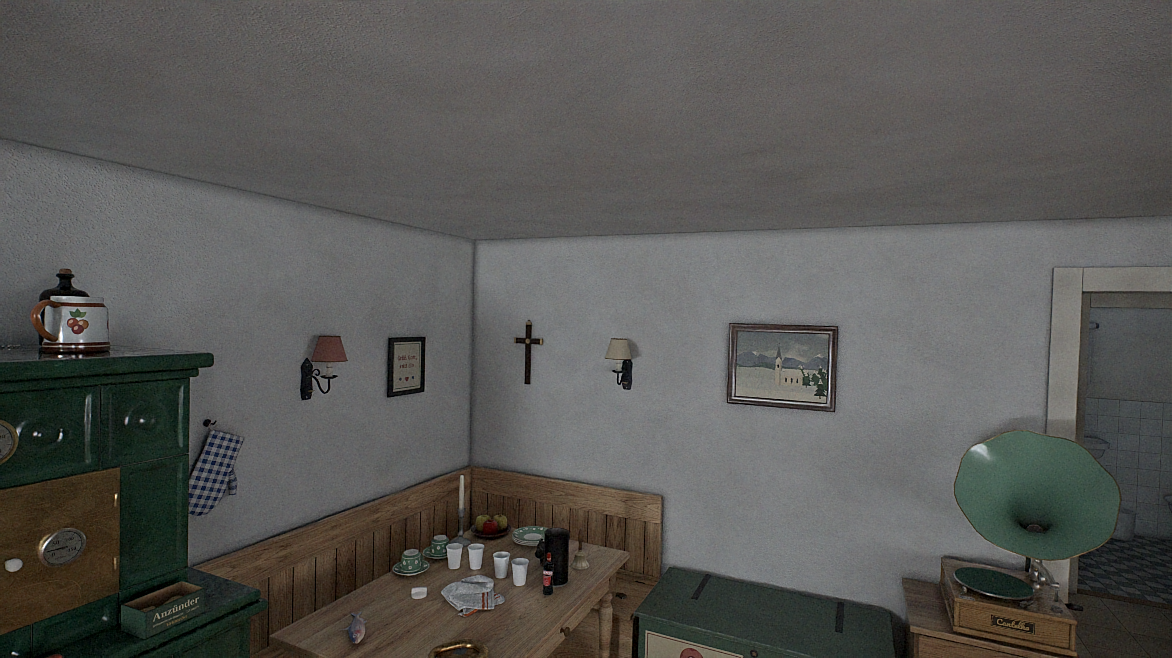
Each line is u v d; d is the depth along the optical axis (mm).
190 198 2059
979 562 2505
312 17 889
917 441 2597
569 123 1349
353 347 2745
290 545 2398
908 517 2615
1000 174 1697
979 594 2170
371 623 1996
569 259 3306
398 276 2996
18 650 1235
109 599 1380
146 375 1422
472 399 3591
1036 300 2414
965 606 2136
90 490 1330
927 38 903
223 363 2186
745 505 2912
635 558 3095
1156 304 3852
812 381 2763
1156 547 4950
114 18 909
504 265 3486
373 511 2806
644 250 3120
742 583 2842
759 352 2862
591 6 836
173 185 2007
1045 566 2399
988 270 2482
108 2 861
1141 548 4918
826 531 2757
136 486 1430
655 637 2520
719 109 1232
